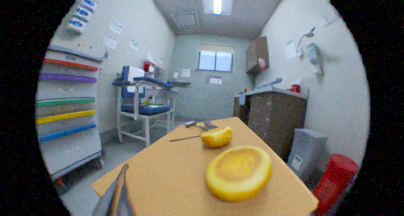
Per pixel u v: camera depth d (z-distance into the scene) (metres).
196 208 0.069
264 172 0.069
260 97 1.096
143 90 1.428
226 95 2.645
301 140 0.571
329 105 0.424
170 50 2.520
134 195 0.078
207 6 1.397
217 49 2.518
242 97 1.725
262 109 1.024
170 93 1.527
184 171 0.139
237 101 2.290
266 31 1.558
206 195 0.087
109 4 0.355
